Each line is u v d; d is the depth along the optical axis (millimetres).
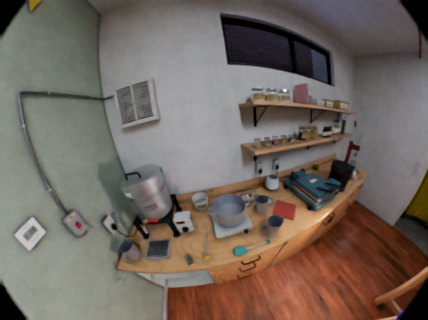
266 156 1001
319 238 985
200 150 867
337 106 757
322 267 652
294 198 804
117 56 474
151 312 387
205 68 647
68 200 272
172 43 532
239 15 492
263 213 734
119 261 424
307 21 501
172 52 561
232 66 667
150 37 478
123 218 643
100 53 418
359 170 839
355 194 828
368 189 961
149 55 535
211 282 780
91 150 470
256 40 1307
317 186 686
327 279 510
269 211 749
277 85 767
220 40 574
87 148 439
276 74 728
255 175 1057
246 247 521
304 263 790
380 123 670
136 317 260
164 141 790
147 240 602
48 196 178
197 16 465
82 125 400
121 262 422
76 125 357
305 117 927
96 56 400
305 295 481
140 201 508
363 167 1071
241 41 1298
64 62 193
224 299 659
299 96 732
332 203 619
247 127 865
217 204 754
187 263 471
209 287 790
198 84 685
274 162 1004
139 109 631
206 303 630
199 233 663
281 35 642
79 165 373
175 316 490
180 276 649
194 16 462
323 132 856
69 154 315
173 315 497
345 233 848
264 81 741
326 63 791
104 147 590
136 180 500
